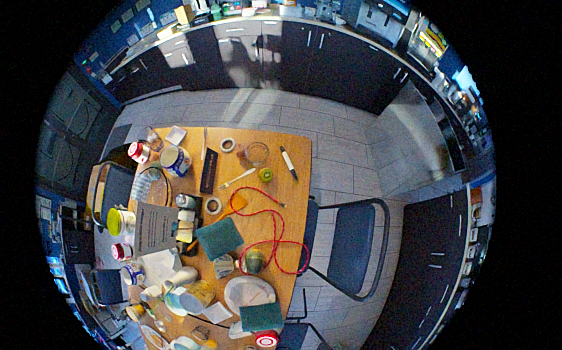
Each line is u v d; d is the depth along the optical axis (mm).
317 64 979
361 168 1245
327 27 566
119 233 316
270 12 629
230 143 504
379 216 1120
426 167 579
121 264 1022
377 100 1120
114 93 1214
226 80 1330
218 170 480
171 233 276
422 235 694
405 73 605
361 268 344
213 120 1425
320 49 811
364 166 1249
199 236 327
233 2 486
